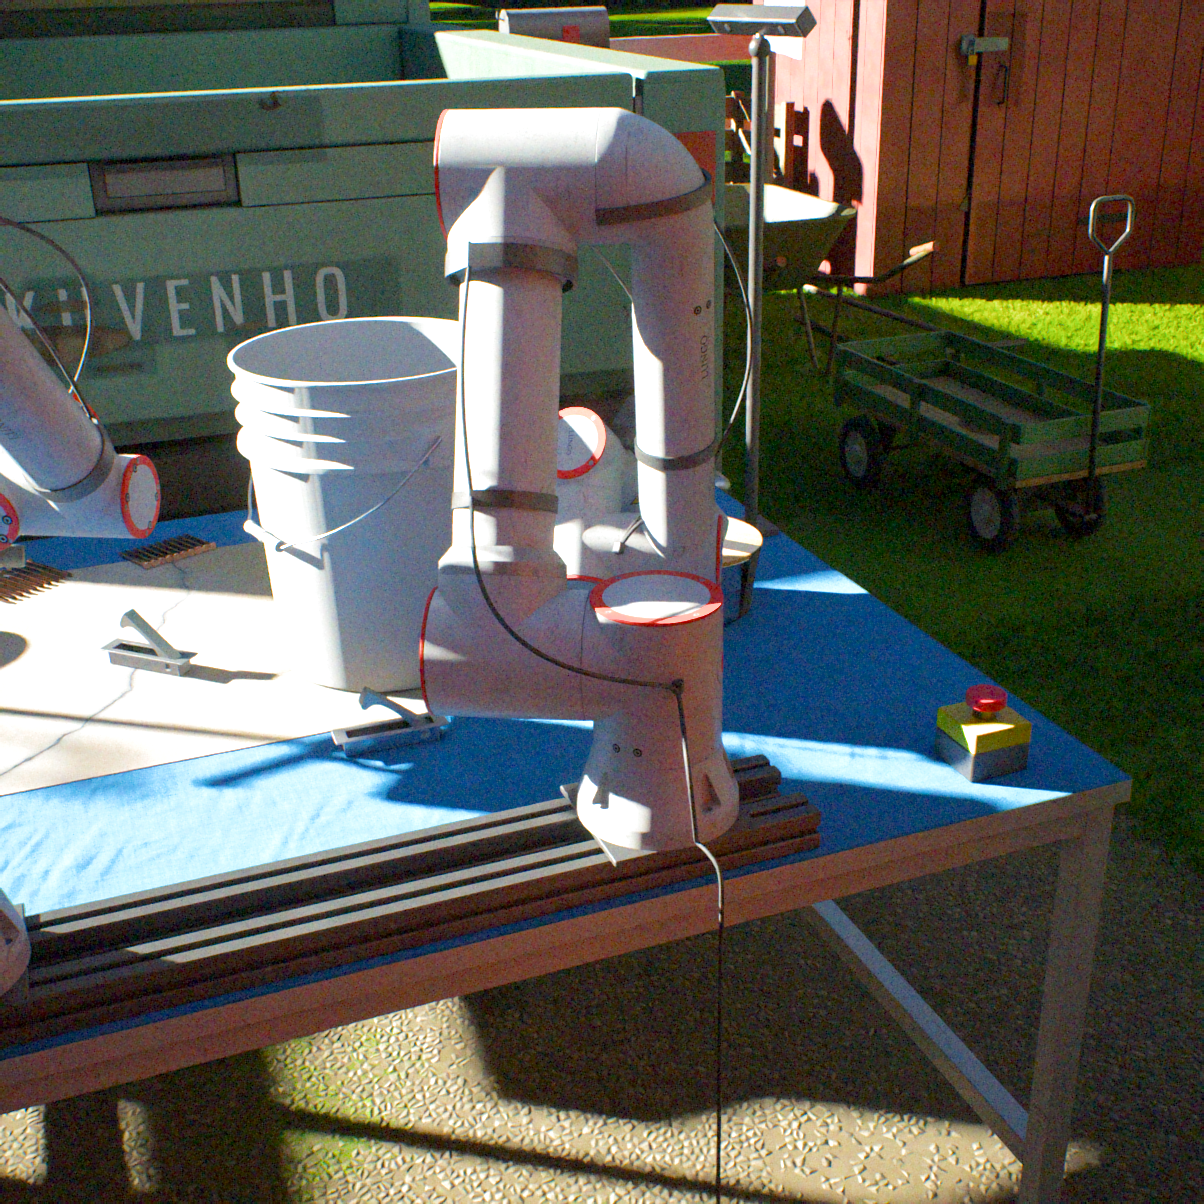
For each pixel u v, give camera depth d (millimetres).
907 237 6717
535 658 1264
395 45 4233
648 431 1430
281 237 2363
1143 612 3548
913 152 6566
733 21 1873
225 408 2441
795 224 5190
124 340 2347
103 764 1559
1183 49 6794
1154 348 5813
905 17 6319
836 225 5262
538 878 1281
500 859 1354
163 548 2126
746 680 1705
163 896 1270
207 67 4101
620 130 1266
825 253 5358
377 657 1672
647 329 1366
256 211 2336
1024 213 6835
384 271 2435
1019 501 3905
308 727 1623
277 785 1513
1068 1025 1610
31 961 1229
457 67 3644
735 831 1330
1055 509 4073
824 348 5962
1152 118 6881
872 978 2006
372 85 2325
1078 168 6830
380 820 1448
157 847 1413
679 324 1353
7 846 1420
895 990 1969
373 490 1582
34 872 1379
